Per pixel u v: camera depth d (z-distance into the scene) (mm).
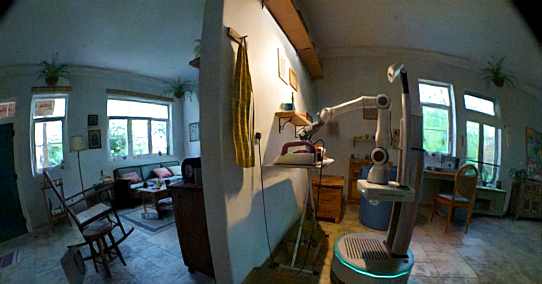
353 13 1585
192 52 2781
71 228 1937
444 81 1941
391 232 1097
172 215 2699
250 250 1172
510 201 1511
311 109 2670
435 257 1234
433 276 1007
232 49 770
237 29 770
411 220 923
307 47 1690
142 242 1790
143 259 1465
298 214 2314
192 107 4647
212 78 752
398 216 1006
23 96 1038
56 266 1029
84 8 733
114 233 1951
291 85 1648
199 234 1131
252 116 972
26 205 1469
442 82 1974
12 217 1168
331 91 3063
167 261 1477
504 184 1611
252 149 986
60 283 850
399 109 2570
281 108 1467
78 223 1204
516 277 463
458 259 1088
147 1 1160
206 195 926
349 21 1794
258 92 1075
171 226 2258
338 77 2923
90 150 2668
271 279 1134
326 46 2663
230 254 959
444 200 1718
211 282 1244
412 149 838
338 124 3162
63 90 1764
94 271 1146
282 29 1358
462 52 1316
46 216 1870
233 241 977
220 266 1013
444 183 2304
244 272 1119
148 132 4069
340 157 3311
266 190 1323
